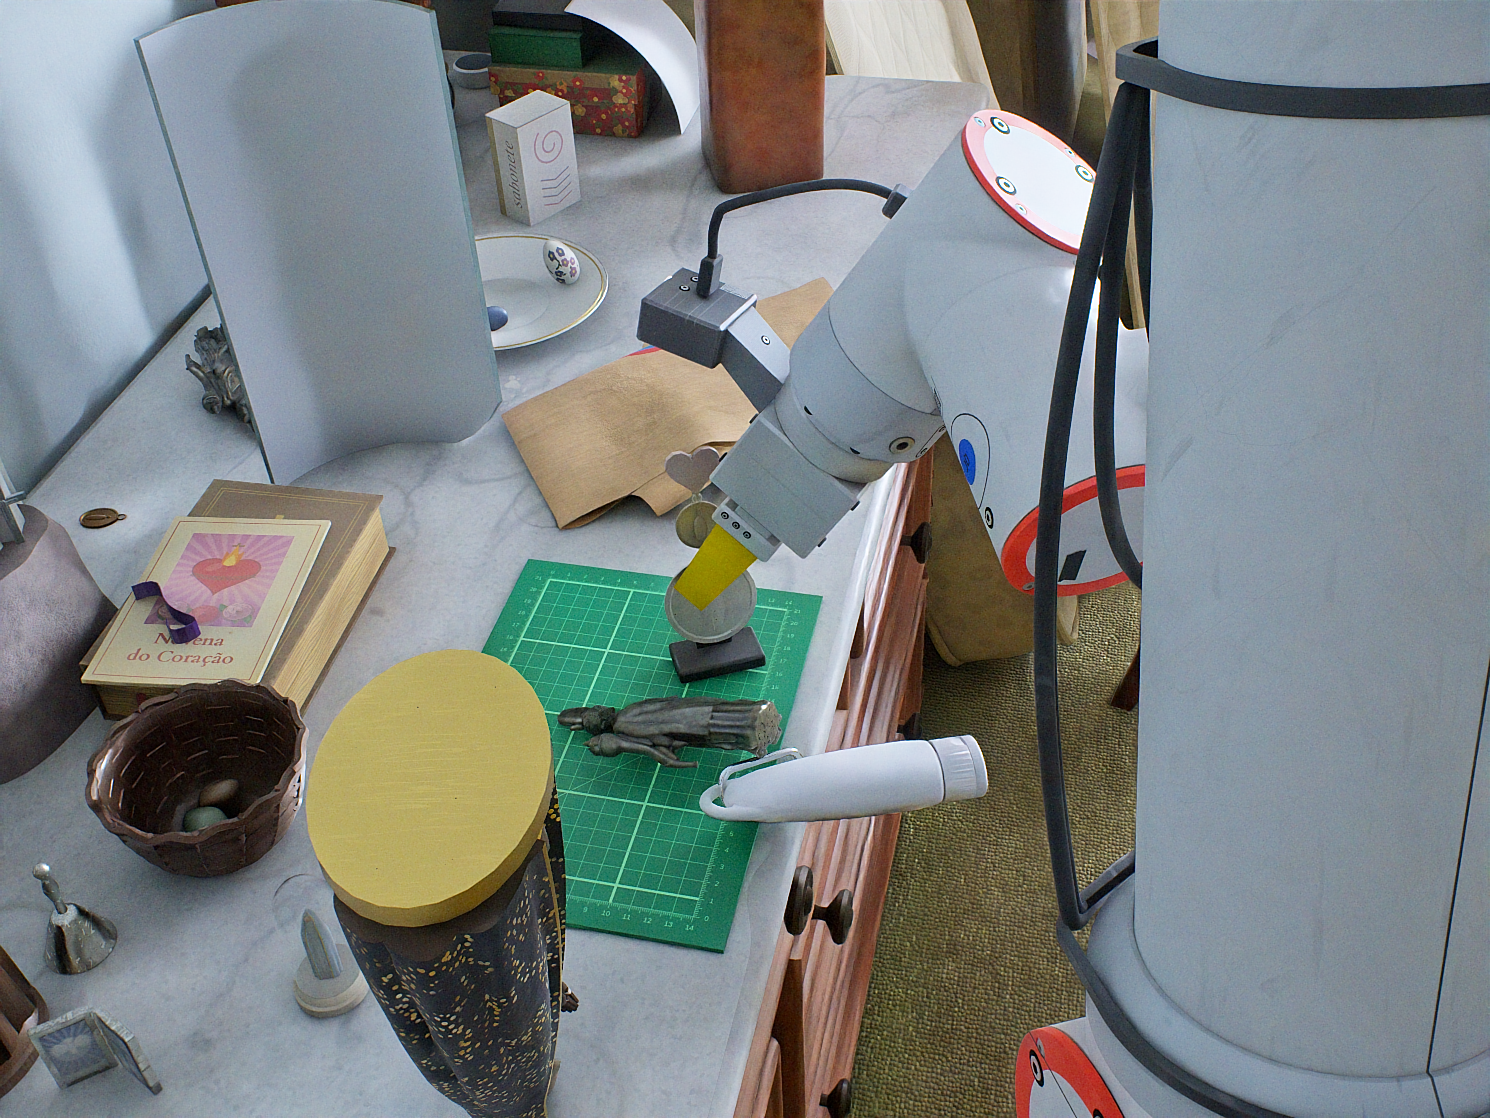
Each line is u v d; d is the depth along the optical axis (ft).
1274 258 0.910
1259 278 0.922
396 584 2.962
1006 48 7.665
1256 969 1.141
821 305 3.504
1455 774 1.024
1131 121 1.016
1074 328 1.089
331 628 2.806
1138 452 1.810
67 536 2.676
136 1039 2.093
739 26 3.793
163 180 3.658
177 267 3.754
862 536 3.017
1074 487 1.797
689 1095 2.137
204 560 2.807
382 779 1.680
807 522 2.387
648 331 2.374
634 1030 2.216
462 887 1.565
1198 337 0.979
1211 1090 1.171
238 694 2.518
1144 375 1.876
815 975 3.938
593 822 2.492
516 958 1.680
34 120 3.202
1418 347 0.892
